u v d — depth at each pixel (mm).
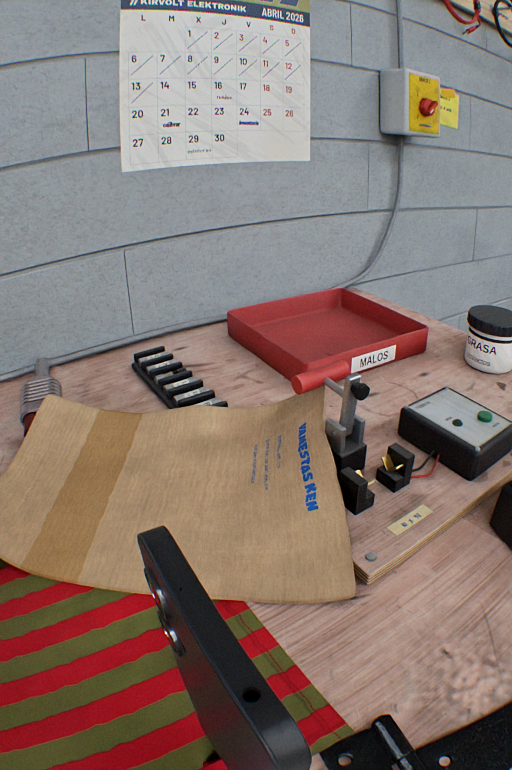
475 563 304
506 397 505
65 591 287
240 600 287
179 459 417
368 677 234
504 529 315
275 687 230
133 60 490
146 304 649
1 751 171
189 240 647
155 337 668
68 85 463
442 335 660
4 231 497
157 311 663
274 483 371
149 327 665
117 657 245
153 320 665
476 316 545
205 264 676
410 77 655
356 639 260
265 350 578
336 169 733
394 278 911
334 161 725
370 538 321
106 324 626
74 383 553
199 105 566
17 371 559
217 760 177
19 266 526
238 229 685
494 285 1144
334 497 338
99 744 189
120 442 437
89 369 585
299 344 627
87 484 384
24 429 438
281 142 657
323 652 253
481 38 791
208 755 188
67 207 532
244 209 674
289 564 311
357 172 759
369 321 695
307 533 327
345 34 631
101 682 227
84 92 479
